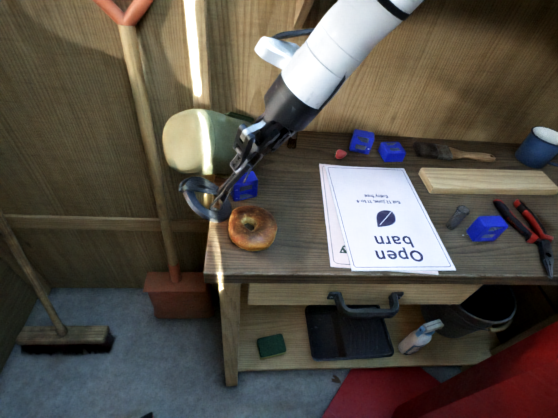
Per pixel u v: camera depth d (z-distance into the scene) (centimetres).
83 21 63.8
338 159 78.8
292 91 39.7
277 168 74.0
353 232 62.5
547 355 57.3
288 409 118.7
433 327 100.0
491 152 88.3
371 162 79.3
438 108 83.0
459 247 63.4
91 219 106.5
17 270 122.0
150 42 67.4
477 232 63.2
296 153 78.6
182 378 122.0
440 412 86.4
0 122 79.4
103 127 82.0
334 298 63.1
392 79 76.4
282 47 41.2
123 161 90.5
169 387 119.5
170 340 130.9
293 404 120.0
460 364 115.6
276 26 66.3
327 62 36.7
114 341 128.4
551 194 77.7
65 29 64.7
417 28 68.1
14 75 71.0
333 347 114.3
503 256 63.0
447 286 63.5
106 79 72.8
